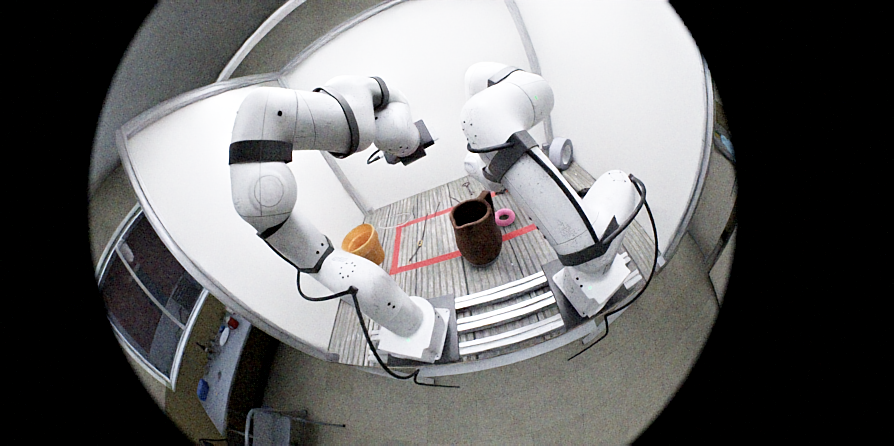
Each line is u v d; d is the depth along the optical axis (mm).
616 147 366
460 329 394
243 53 316
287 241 290
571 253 169
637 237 308
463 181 915
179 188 237
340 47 608
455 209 513
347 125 236
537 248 489
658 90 128
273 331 347
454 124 800
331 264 304
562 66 450
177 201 228
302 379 1175
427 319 371
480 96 210
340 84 236
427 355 330
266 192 160
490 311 423
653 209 254
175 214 218
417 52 630
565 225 165
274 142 167
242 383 907
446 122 797
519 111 200
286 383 1148
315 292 571
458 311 452
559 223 170
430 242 707
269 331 336
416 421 732
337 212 849
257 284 389
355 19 520
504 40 568
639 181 132
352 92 241
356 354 458
